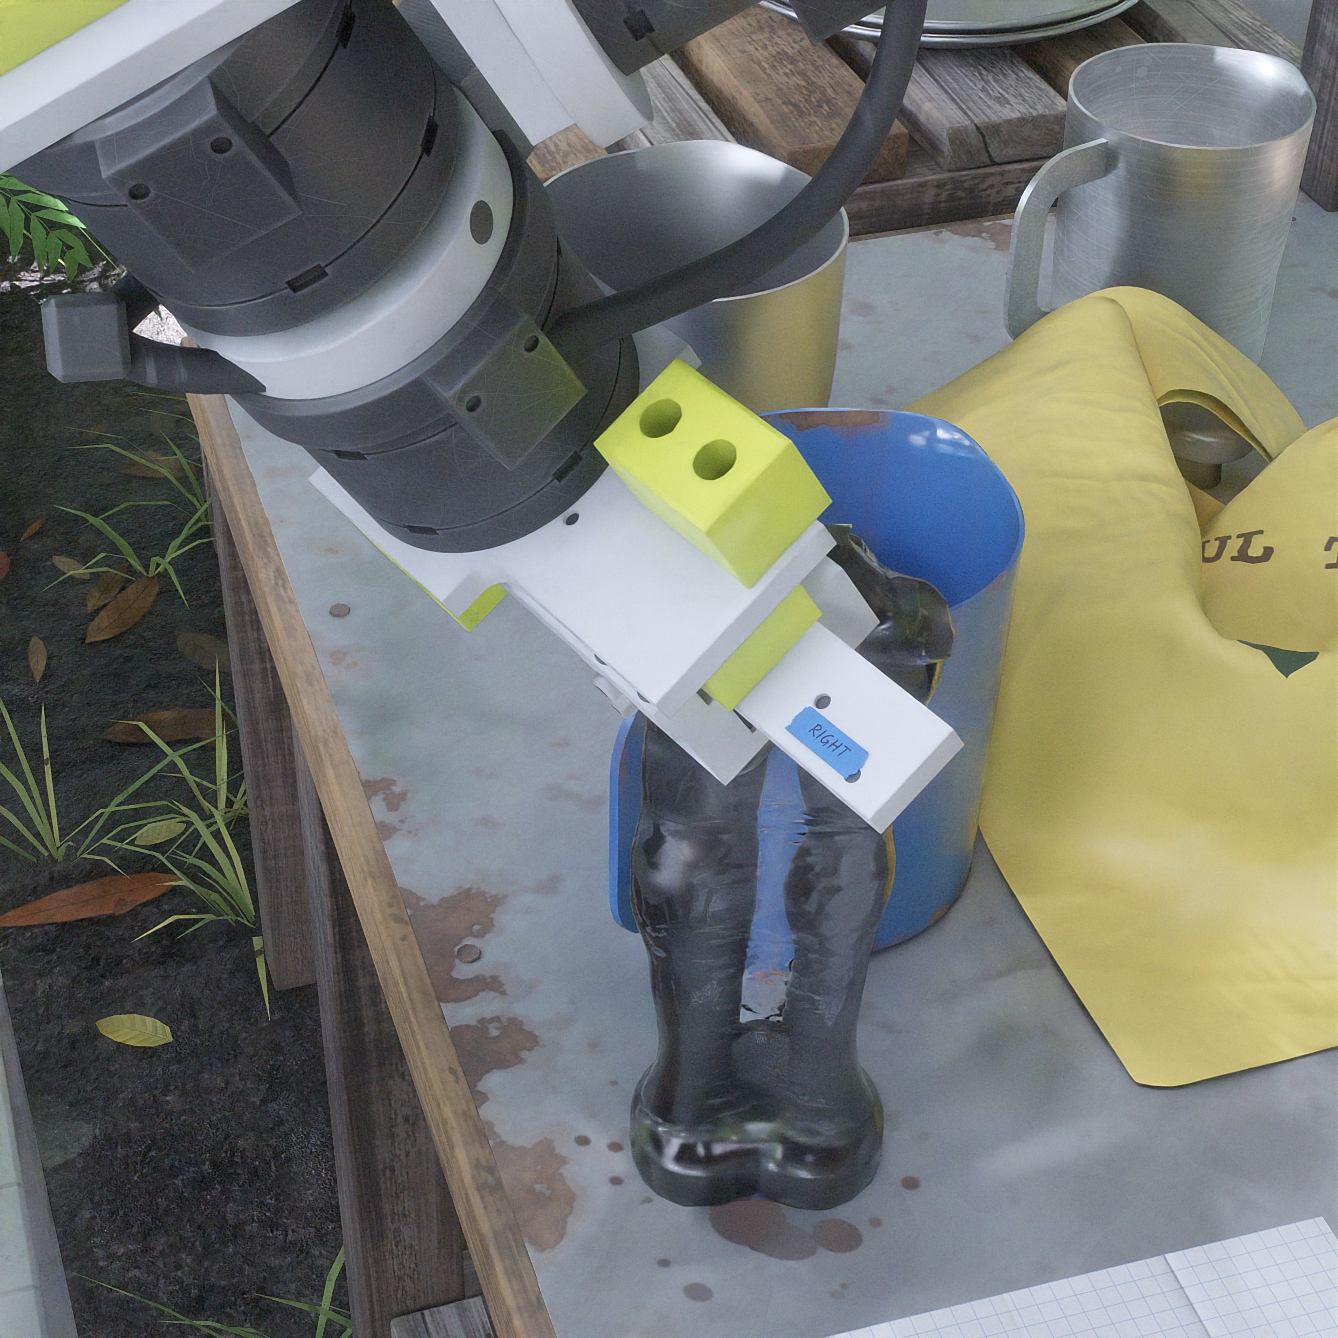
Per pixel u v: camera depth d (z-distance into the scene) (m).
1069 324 0.782
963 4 1.076
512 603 0.792
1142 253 0.863
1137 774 0.677
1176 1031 0.644
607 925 0.677
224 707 1.899
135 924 1.815
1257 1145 0.618
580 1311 0.575
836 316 0.758
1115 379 0.751
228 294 0.365
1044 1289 0.581
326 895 1.012
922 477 0.674
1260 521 0.745
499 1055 0.638
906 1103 0.628
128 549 2.149
